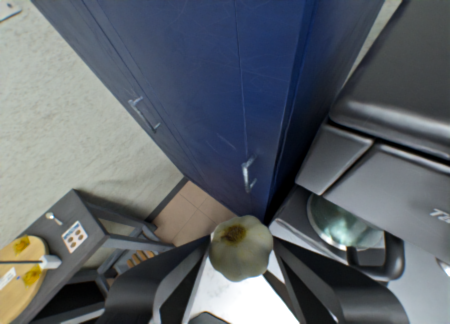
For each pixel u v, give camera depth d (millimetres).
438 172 81
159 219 1408
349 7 182
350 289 57
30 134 595
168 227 1358
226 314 421
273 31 134
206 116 321
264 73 168
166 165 1218
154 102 450
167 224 1373
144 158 1034
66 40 530
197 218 1350
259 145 279
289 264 95
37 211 726
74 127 684
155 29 222
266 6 124
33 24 489
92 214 697
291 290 94
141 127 899
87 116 701
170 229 1347
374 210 131
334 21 166
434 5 109
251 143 290
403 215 116
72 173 761
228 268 104
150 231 1182
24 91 537
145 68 329
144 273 69
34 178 664
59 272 592
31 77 534
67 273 585
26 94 543
